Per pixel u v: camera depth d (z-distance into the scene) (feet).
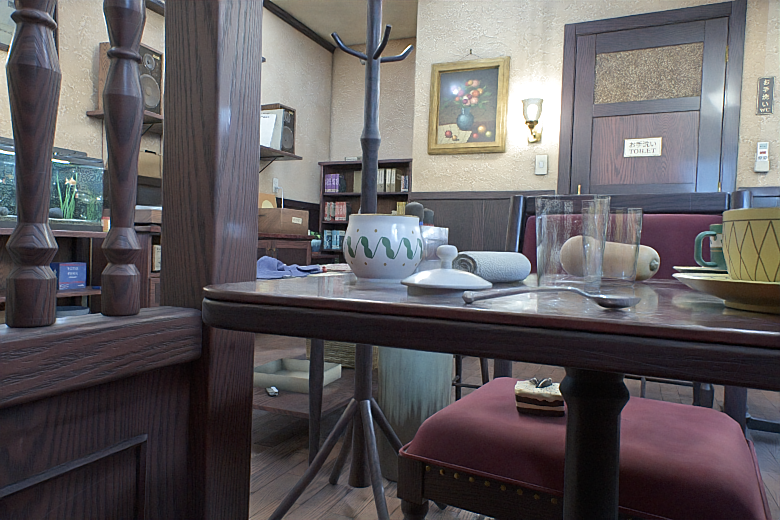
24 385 1.264
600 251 2.447
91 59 10.243
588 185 11.264
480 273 1.795
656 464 2.426
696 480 2.332
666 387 9.400
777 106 10.014
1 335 1.228
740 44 10.197
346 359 7.459
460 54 12.328
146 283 9.699
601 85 11.207
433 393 5.193
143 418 1.630
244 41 1.863
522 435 2.721
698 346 0.957
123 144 1.541
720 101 10.349
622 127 11.041
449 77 12.387
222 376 1.822
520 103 11.806
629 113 10.956
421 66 12.699
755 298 1.179
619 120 11.062
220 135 1.770
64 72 9.781
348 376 7.023
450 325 1.128
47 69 1.318
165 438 1.711
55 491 1.394
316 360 5.371
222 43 1.766
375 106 4.340
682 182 10.629
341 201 17.970
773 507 5.077
